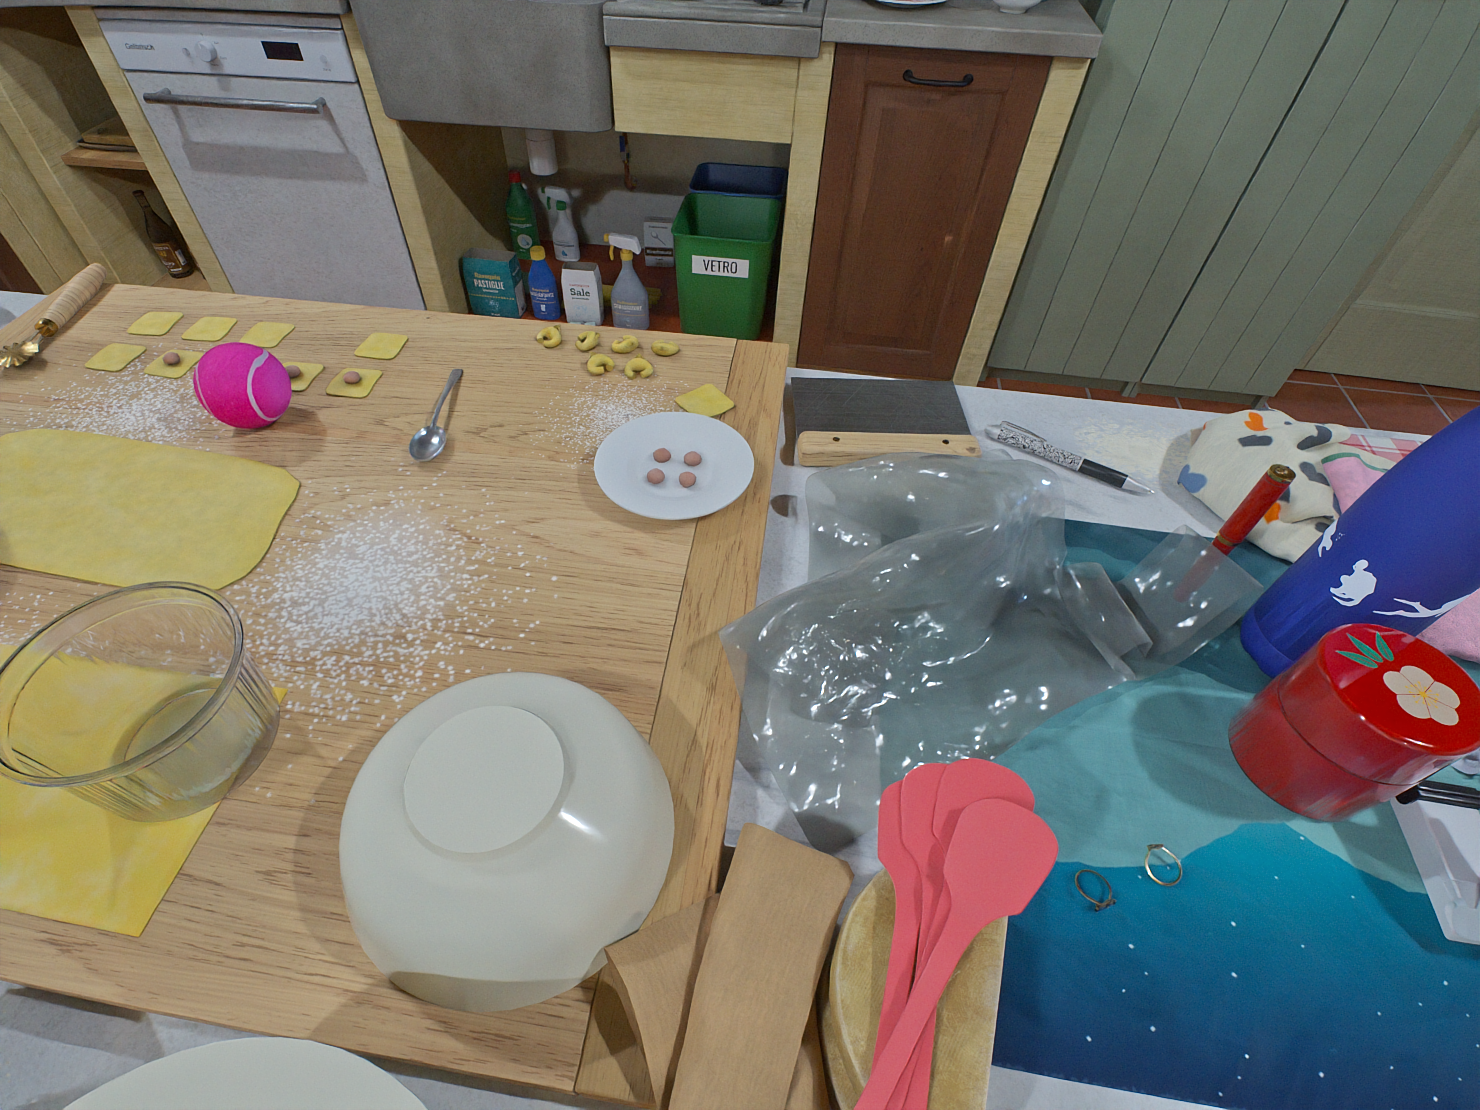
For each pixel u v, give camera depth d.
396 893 0.314
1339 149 1.563
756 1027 0.305
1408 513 0.371
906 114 1.519
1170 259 1.790
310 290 2.074
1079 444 0.631
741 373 0.651
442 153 1.904
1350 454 0.550
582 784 0.340
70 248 2.099
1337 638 0.389
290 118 1.717
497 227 2.295
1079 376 2.116
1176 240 1.755
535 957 0.313
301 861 0.370
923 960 0.304
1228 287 1.818
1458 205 1.813
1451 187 1.791
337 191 1.837
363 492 0.547
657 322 2.150
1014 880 0.309
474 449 0.580
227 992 0.331
